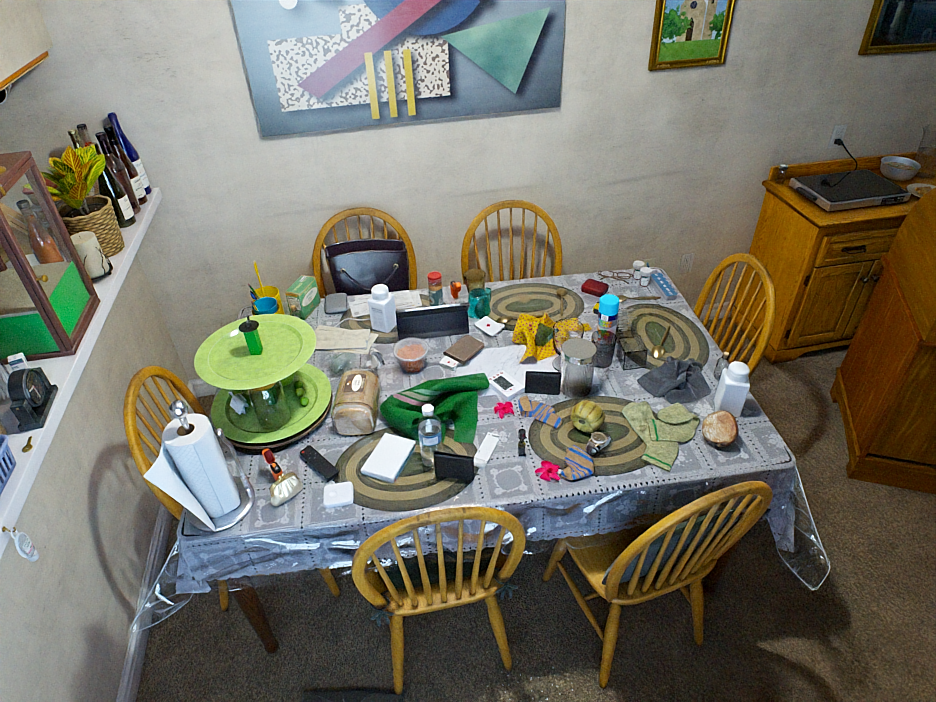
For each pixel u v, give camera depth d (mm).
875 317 2586
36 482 1662
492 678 2017
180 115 2334
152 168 2432
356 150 2550
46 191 1594
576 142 2715
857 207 2715
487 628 2152
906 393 2278
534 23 2346
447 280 3026
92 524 1928
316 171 2572
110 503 2071
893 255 2490
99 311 1790
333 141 2509
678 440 1780
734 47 2584
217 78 2281
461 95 2462
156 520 2427
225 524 1602
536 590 2259
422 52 2335
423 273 2976
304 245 2766
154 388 2621
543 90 2512
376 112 2439
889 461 2496
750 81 2691
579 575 2299
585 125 2674
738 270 3345
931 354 2155
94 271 1894
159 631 2174
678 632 2114
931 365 2180
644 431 1811
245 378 1712
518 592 2255
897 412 2338
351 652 2100
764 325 2138
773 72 2685
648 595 1752
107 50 2152
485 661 2062
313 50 2257
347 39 2256
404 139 2561
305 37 2225
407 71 2366
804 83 2744
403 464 1743
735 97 2725
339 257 2519
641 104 2663
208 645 2131
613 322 2054
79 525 1850
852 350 2798
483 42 2354
